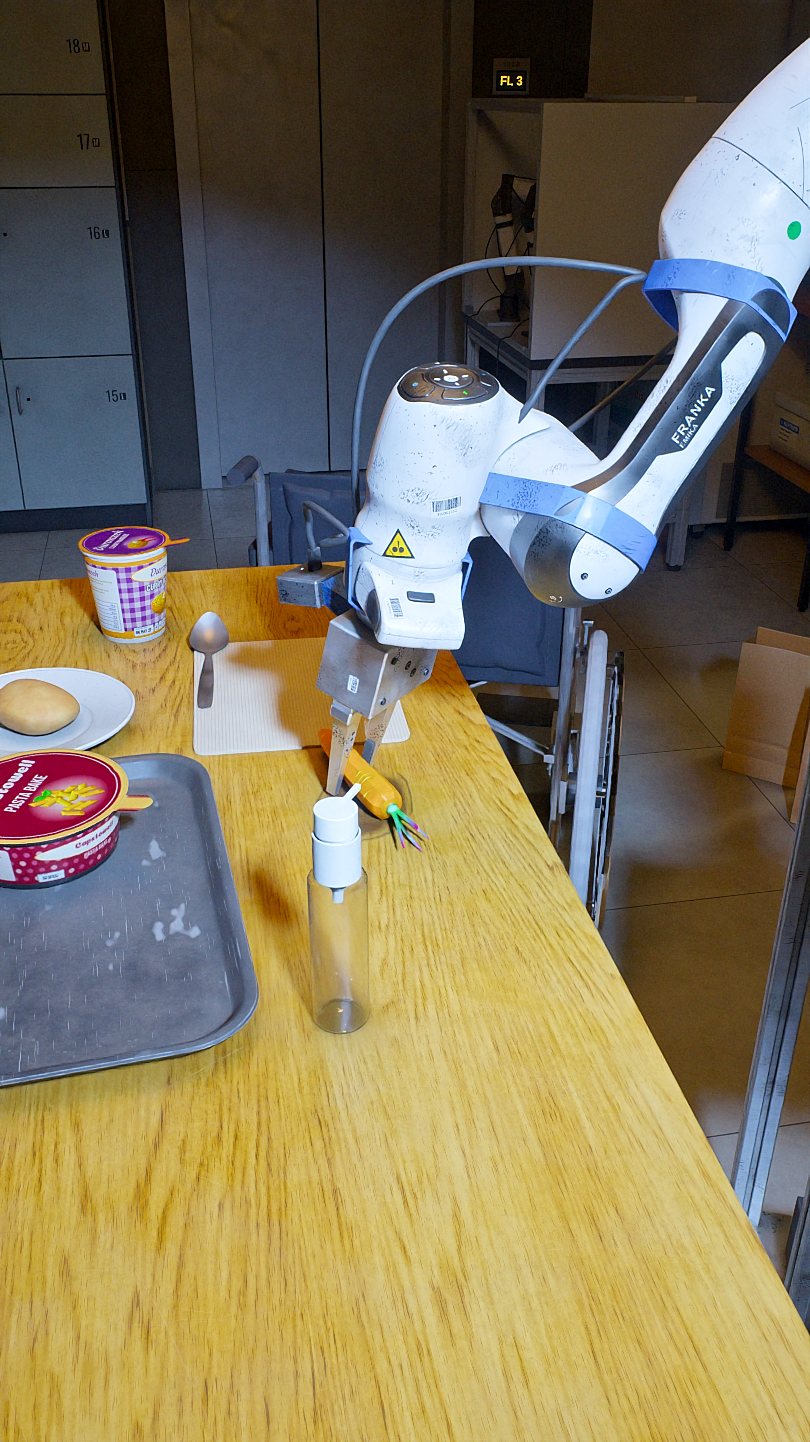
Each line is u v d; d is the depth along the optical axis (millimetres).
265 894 917
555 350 3690
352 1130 712
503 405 851
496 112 4163
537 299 3607
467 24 4352
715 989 2245
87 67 3794
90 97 3834
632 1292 617
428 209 4750
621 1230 651
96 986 819
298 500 2142
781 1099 1496
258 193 4611
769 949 2348
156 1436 551
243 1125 715
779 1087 1488
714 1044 2117
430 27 4457
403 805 1029
